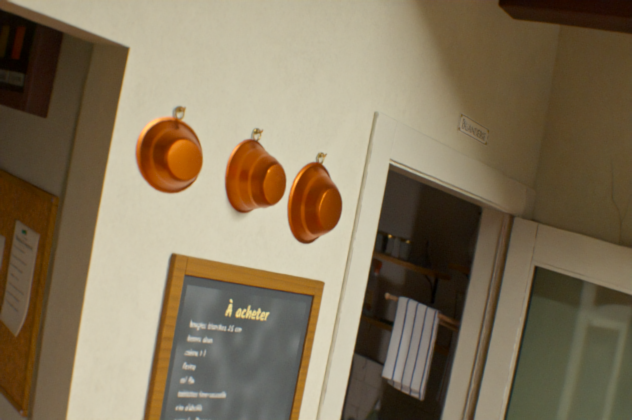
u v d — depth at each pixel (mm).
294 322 1918
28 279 1722
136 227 1541
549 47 2778
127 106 1483
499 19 2474
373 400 4424
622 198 2581
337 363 2066
